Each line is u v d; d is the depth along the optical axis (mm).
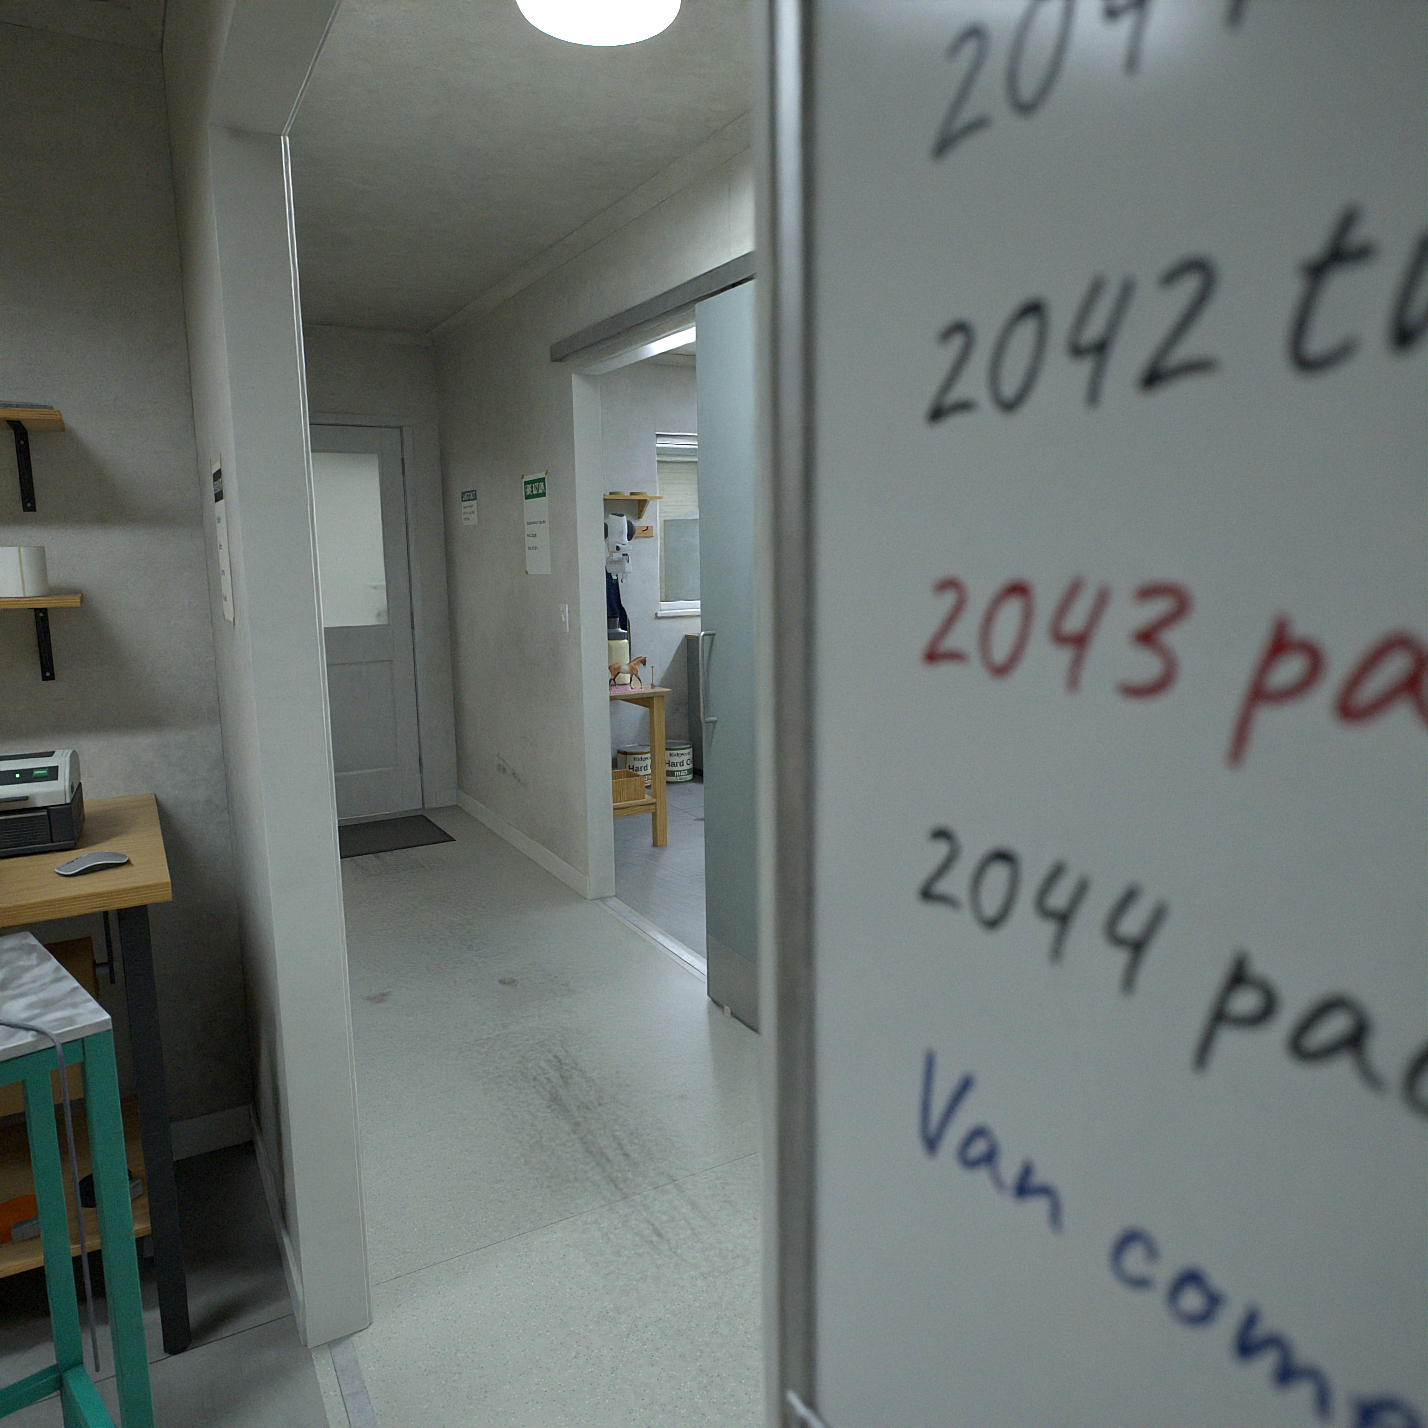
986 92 232
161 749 2411
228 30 1319
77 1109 2383
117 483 2303
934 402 255
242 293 1659
